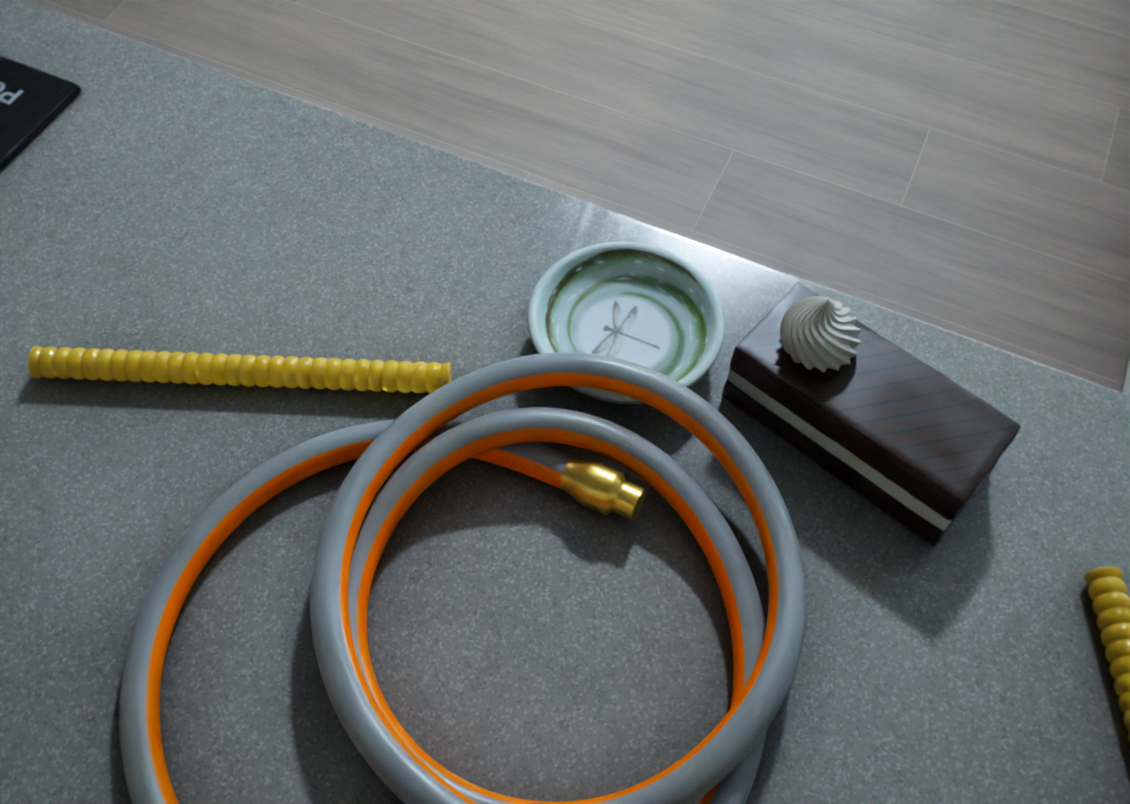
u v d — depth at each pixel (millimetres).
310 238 595
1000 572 492
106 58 673
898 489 490
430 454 492
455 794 408
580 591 485
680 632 475
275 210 606
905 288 1742
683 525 503
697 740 449
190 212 604
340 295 574
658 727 452
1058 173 1887
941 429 485
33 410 532
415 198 613
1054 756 448
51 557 490
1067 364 1665
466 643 471
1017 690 463
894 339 563
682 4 2124
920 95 1991
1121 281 1756
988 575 492
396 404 537
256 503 495
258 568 488
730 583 471
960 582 490
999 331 1698
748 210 1829
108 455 519
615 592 484
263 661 465
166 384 542
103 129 639
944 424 486
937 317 1711
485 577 488
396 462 492
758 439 529
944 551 498
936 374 501
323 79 1992
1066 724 455
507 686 460
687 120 1946
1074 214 1835
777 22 2098
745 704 427
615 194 1845
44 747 444
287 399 538
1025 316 1715
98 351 536
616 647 471
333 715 453
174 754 443
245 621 475
